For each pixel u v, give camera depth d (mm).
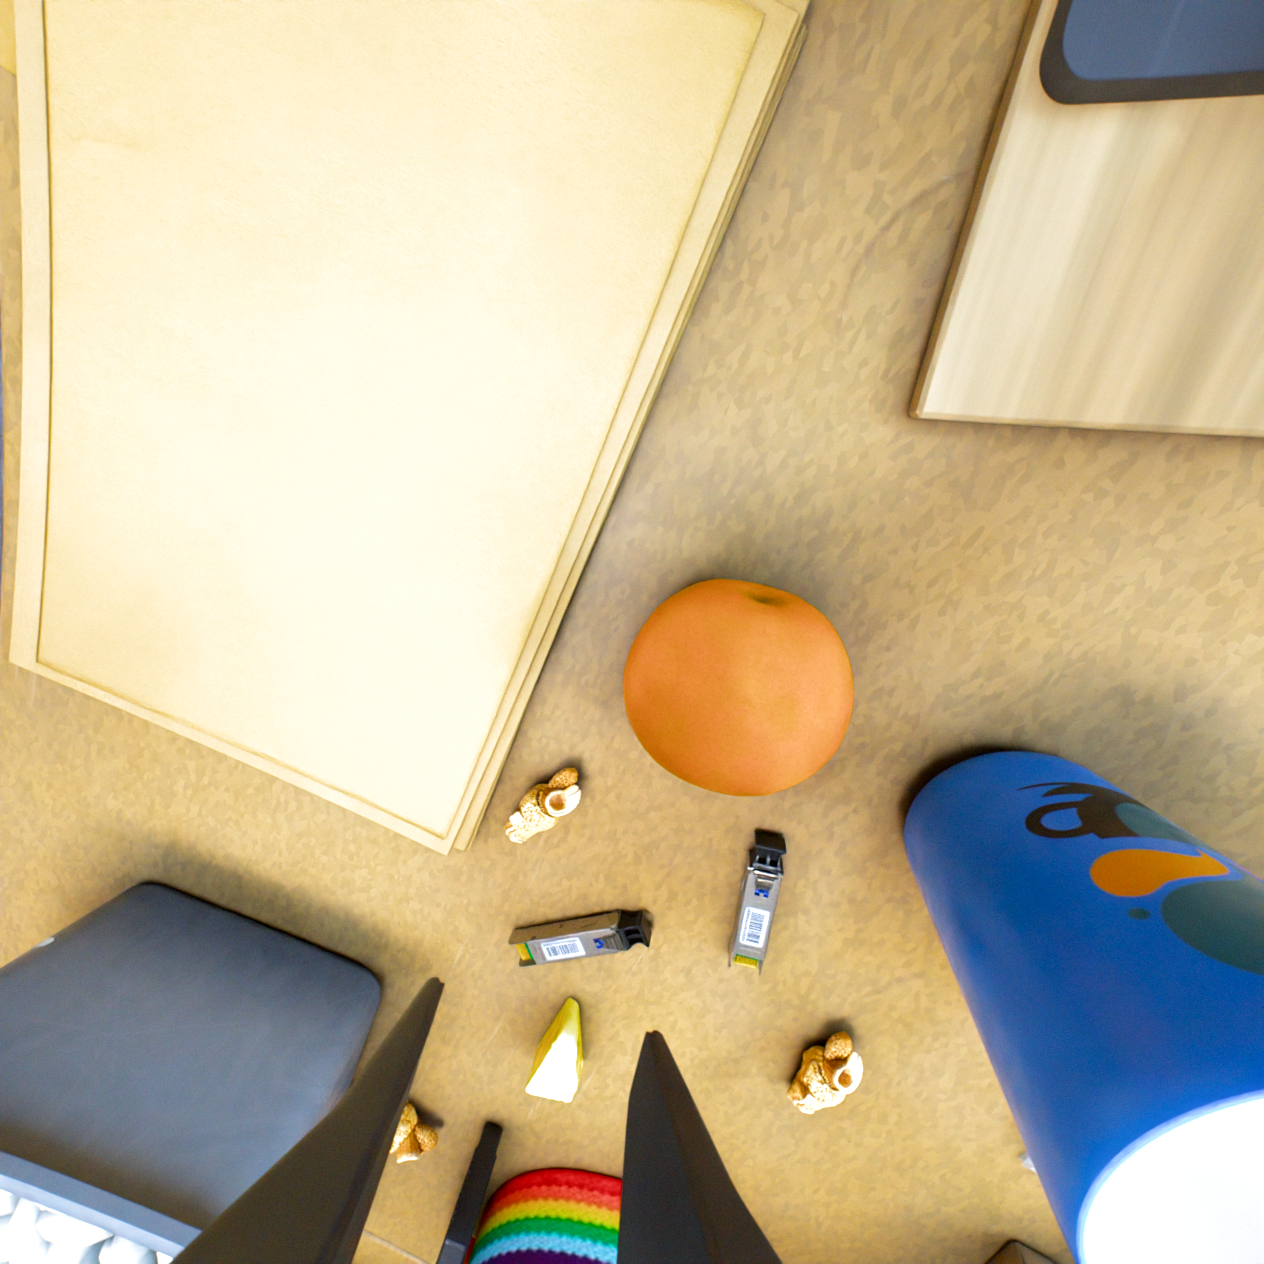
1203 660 195
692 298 177
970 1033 256
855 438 190
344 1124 71
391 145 176
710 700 154
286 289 194
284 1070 255
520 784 257
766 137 171
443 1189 350
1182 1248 151
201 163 187
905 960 250
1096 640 198
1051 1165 130
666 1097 91
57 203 199
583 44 162
